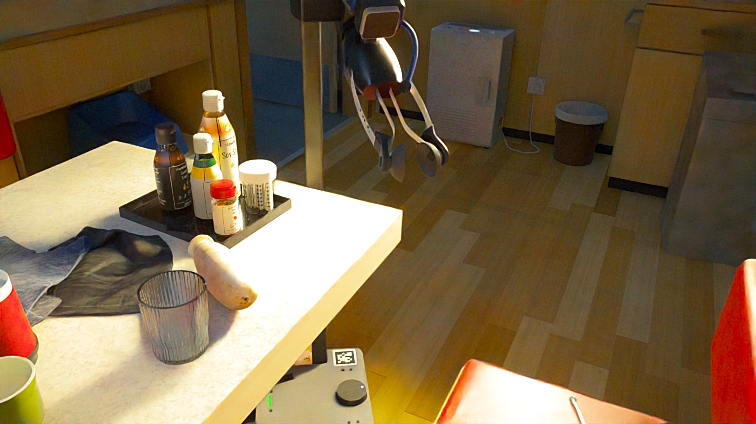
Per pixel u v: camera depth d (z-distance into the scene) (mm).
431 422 1596
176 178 1062
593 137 3028
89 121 2147
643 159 2701
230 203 1027
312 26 1157
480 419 1064
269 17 3605
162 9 1982
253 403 790
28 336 745
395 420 1599
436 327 1940
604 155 3236
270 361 806
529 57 3203
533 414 1076
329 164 3043
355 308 2016
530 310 2031
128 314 856
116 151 1363
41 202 1142
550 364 1802
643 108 2612
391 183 2867
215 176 1037
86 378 745
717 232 2265
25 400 627
